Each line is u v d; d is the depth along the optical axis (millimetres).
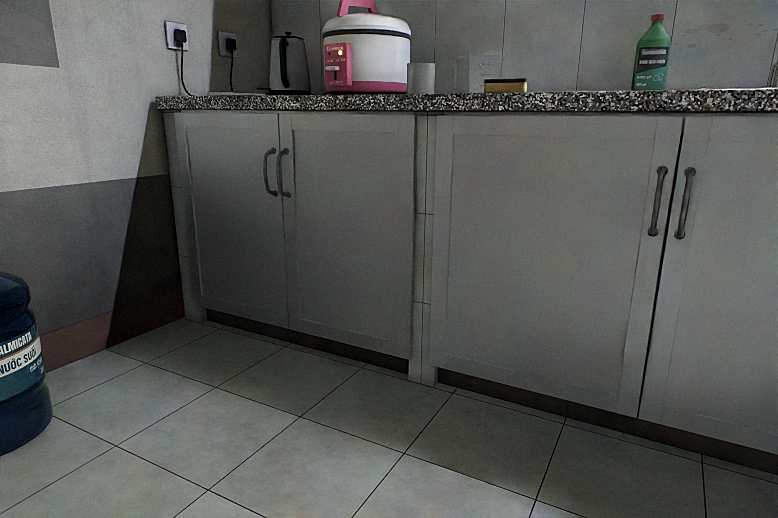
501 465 1133
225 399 1384
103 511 995
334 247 1497
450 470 1116
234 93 1617
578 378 1236
